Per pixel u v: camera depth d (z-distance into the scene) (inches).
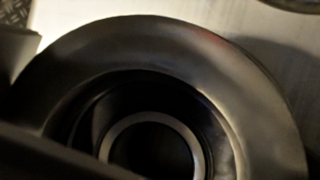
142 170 5.25
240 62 3.40
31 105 3.88
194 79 3.50
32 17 5.47
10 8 45.08
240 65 3.41
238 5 4.83
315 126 4.72
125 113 4.20
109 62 3.67
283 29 4.73
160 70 3.57
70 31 3.74
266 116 3.39
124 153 4.61
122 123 4.18
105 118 4.25
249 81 3.40
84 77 3.74
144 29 3.58
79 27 3.72
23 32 3.76
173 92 4.06
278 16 4.73
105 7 5.21
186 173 5.11
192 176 4.08
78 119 4.29
